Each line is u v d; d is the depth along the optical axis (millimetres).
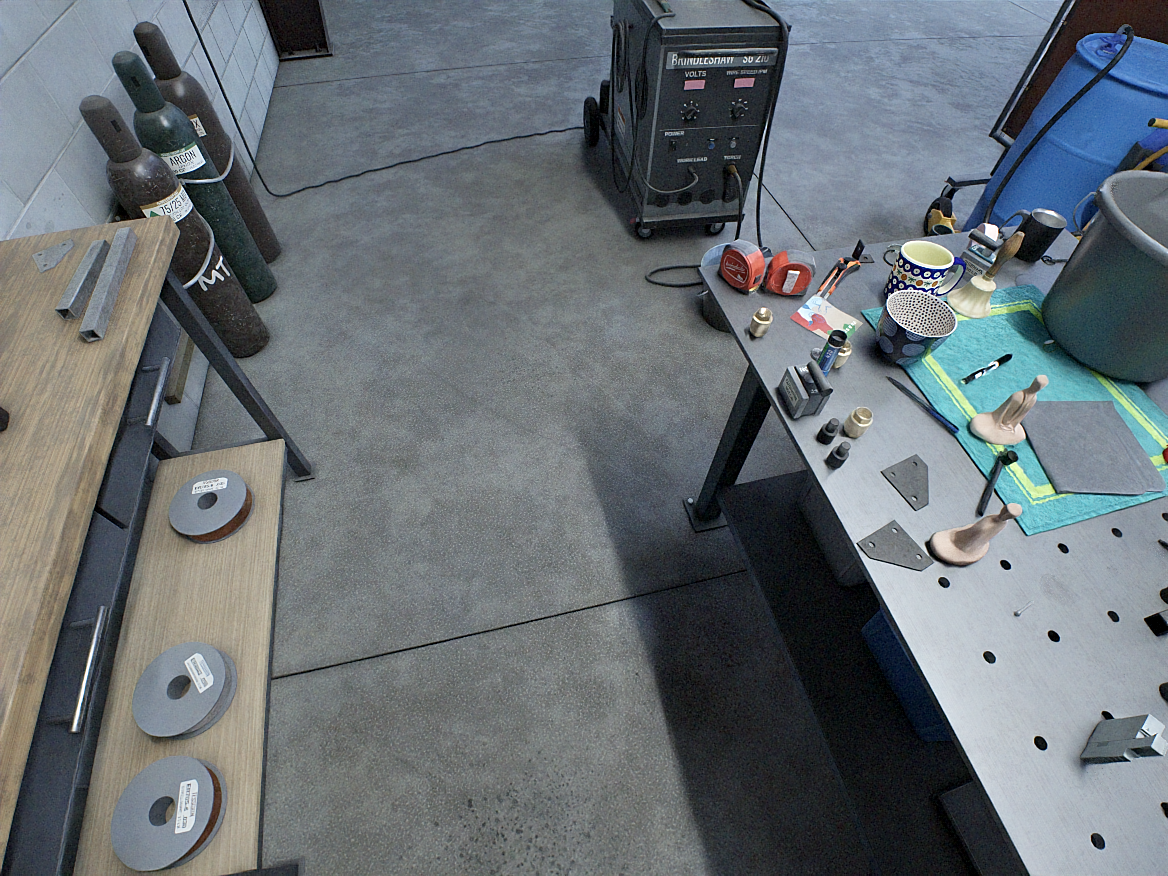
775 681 1452
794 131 3220
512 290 2340
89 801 1077
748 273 1005
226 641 1274
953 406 889
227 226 2000
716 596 1585
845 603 1357
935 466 826
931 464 828
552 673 1457
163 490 1505
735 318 1006
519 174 2879
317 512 1719
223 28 2767
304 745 1344
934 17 4528
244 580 1361
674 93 1974
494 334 2185
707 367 2101
